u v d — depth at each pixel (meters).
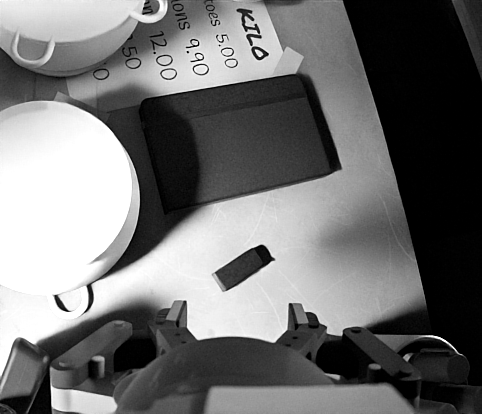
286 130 0.433
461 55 1.649
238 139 0.423
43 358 0.286
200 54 0.453
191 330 0.388
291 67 0.467
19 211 0.322
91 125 0.343
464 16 0.741
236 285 0.404
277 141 0.429
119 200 0.333
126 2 0.373
